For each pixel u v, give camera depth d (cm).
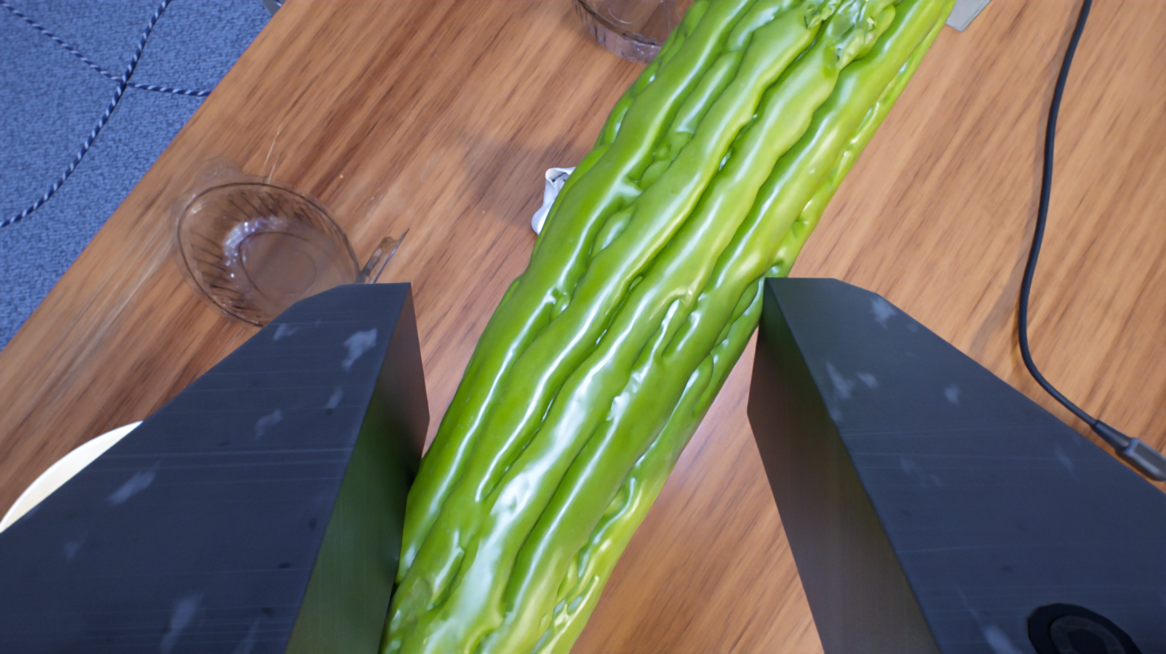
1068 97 37.2
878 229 36.0
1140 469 33.0
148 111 60.6
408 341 10.9
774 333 10.8
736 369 34.9
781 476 10.6
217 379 9.1
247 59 36.2
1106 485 7.6
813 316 10.3
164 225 35.0
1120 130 37.0
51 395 33.8
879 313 10.4
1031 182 36.5
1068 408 33.3
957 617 6.3
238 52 61.6
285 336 9.9
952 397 8.8
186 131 35.6
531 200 35.7
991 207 36.3
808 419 9.3
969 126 36.8
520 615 9.8
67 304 34.4
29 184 59.5
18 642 6.1
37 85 60.6
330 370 9.2
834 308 10.5
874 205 36.1
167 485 7.6
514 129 36.1
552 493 9.9
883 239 35.9
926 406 8.7
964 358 9.5
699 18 11.1
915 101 36.9
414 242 35.2
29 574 6.7
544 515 10.0
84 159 59.9
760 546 33.8
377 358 9.5
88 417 33.7
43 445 33.5
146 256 34.8
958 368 9.3
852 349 9.7
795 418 9.9
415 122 36.0
